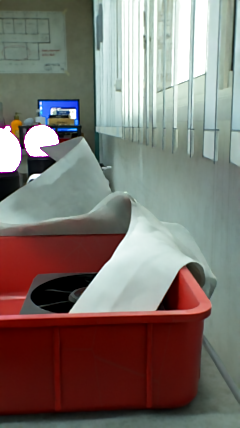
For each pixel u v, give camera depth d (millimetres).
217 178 871
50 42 4979
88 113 5145
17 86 5032
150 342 234
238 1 574
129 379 240
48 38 4971
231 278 807
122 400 243
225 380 280
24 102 5067
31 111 5090
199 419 241
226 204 823
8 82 5017
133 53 1341
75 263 397
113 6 2005
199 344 242
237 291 779
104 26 2551
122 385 241
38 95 5067
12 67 4990
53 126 2956
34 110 5091
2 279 396
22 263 395
